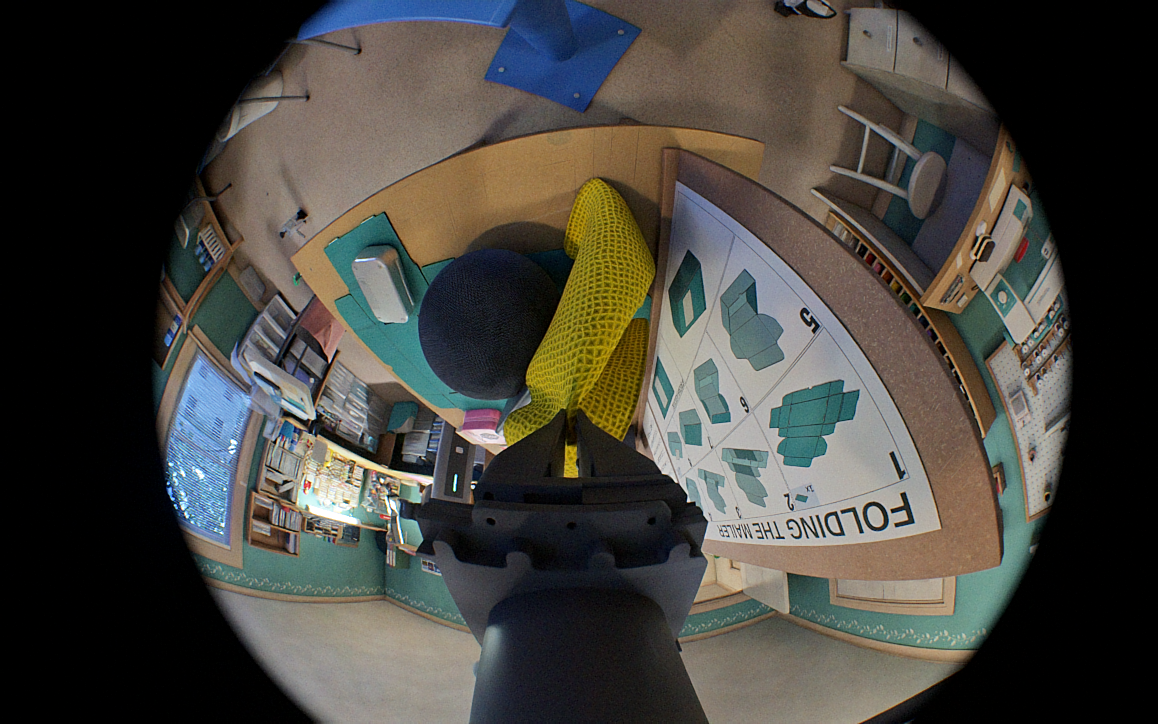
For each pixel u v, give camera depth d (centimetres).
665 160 17.6
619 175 19.8
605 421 16.6
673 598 5.6
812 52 24.5
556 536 5.4
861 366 8.3
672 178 19.2
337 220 15.8
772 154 68.5
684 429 35.8
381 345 34.9
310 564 75.4
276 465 75.4
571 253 26.1
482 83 43.9
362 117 34.5
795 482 14.0
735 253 15.7
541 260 26.8
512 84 46.5
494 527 5.1
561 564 5.2
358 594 113.1
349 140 39.1
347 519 135.3
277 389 54.4
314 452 106.8
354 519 144.7
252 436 58.4
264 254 49.6
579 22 29.9
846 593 81.5
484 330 18.5
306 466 109.6
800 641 85.2
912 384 5.6
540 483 6.5
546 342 18.6
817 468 11.9
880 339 7.0
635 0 22.8
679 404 35.6
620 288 16.7
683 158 16.9
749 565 168.4
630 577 5.2
